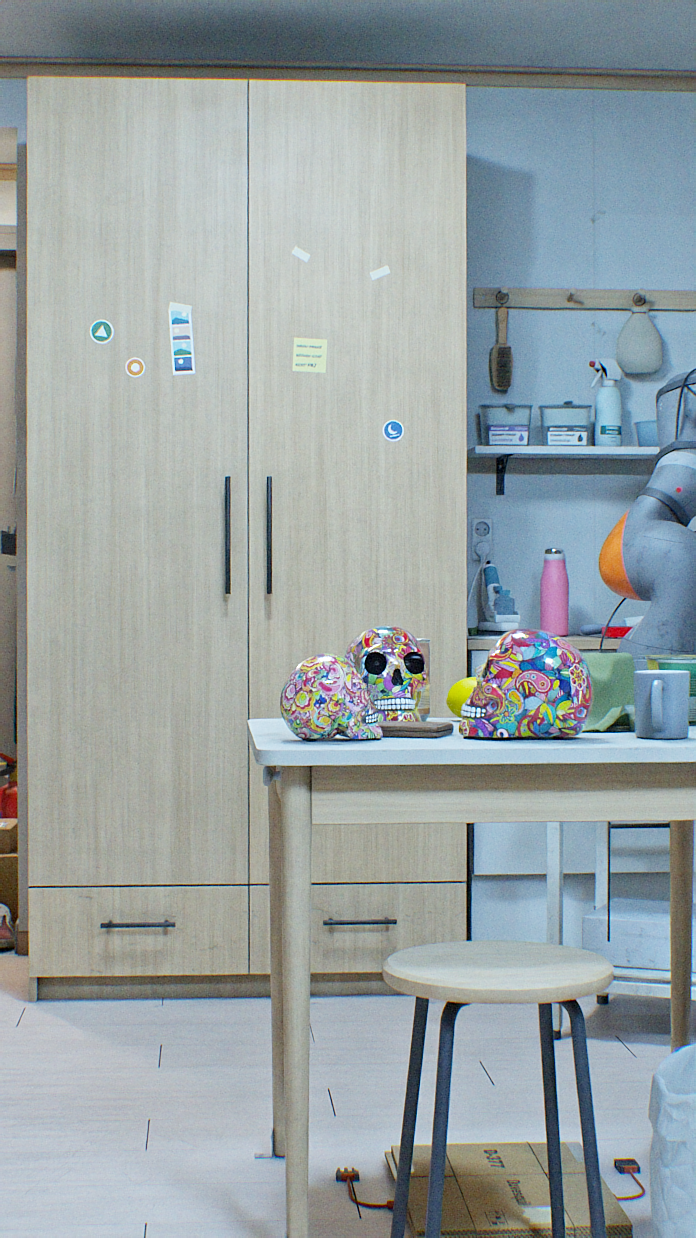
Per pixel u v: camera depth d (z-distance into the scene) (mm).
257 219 4230
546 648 2623
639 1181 2929
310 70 4812
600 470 4896
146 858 4229
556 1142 2540
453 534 4273
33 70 4759
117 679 4219
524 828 4405
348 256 4247
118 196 4206
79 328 4203
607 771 2580
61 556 4206
